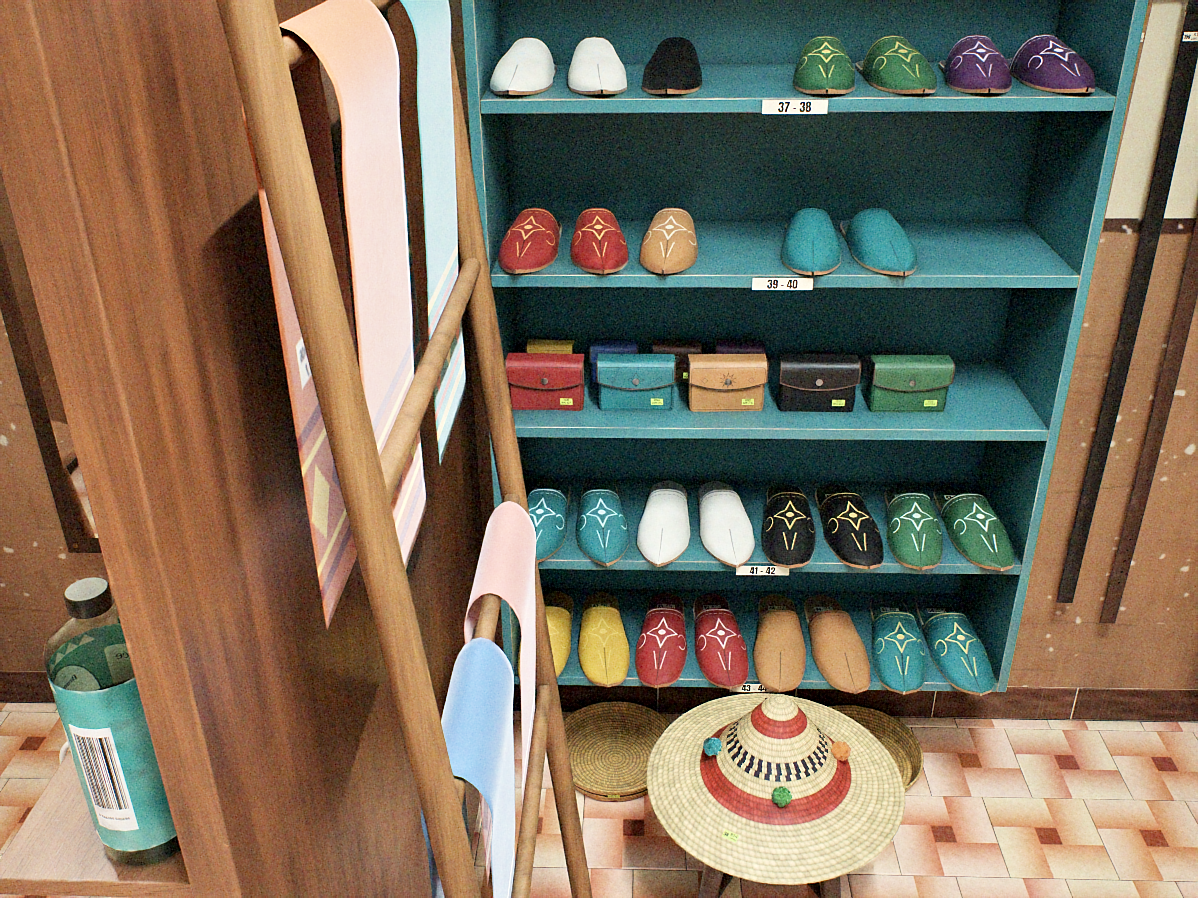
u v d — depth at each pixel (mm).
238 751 896
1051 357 1789
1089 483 2102
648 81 1607
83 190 641
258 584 940
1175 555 2239
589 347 1945
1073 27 1707
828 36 1669
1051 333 1789
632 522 2056
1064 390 1763
